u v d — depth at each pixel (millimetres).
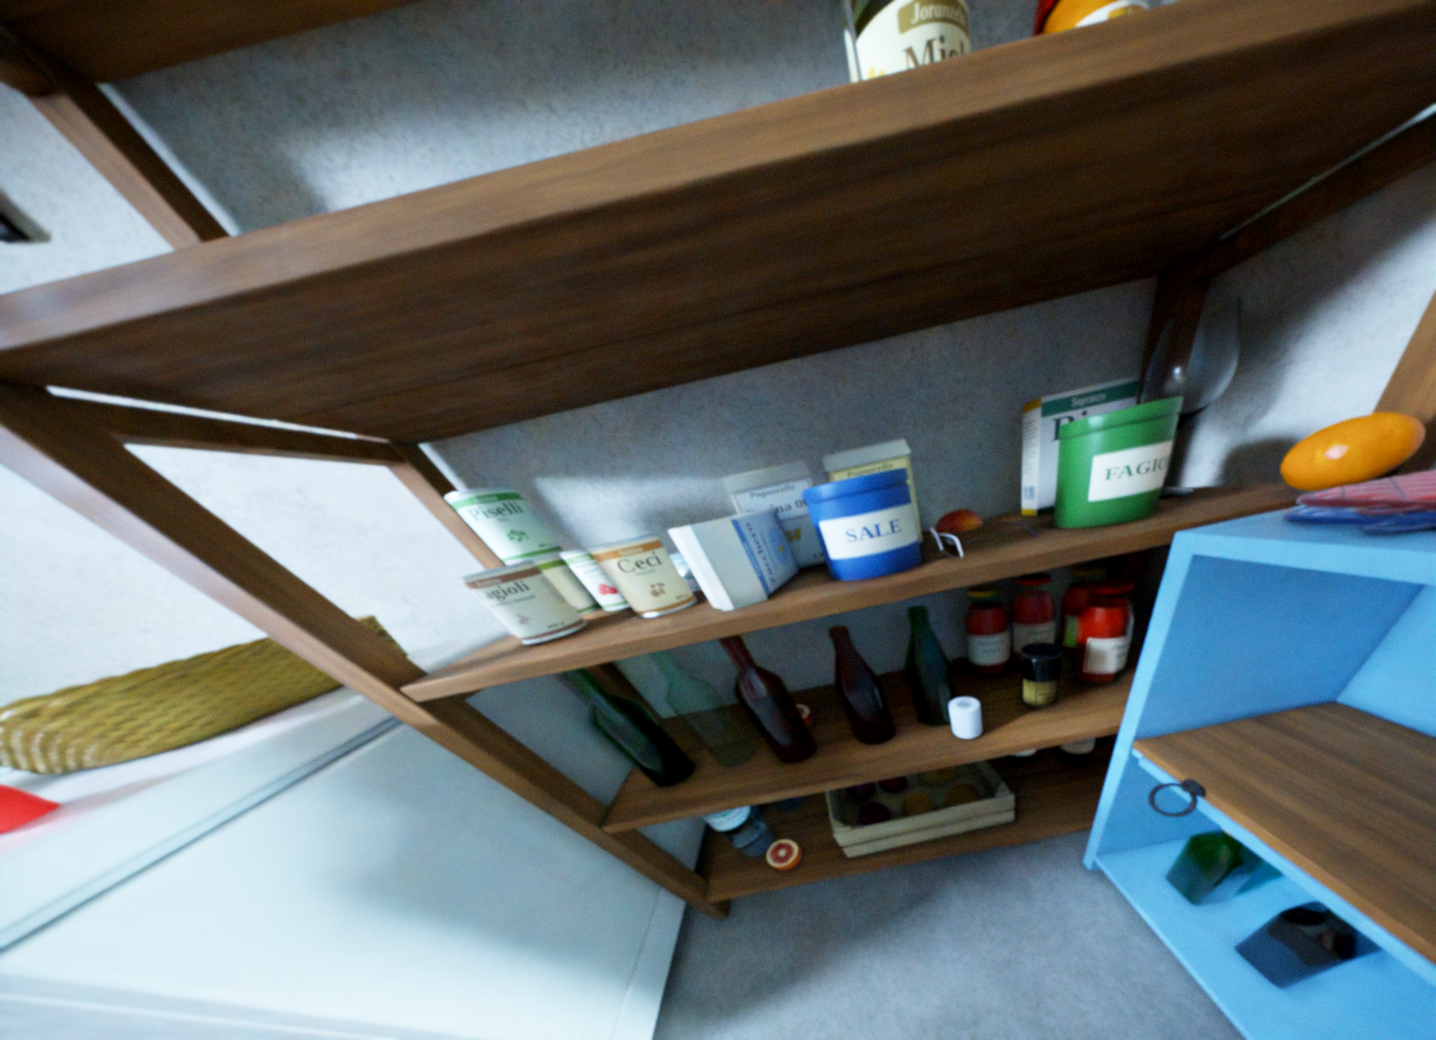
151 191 342
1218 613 375
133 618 619
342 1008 335
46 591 581
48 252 389
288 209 388
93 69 318
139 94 342
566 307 286
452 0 330
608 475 565
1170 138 248
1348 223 360
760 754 658
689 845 937
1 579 565
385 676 378
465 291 247
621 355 380
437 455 528
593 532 612
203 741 378
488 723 462
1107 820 632
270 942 311
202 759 326
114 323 214
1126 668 673
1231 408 500
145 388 273
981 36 369
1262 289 432
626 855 622
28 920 237
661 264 262
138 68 323
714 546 364
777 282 313
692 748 719
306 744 370
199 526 295
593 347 355
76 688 420
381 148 372
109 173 334
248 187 378
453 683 385
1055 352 531
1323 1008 484
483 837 493
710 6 345
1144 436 355
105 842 262
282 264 207
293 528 564
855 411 548
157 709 354
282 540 572
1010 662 774
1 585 570
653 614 451
